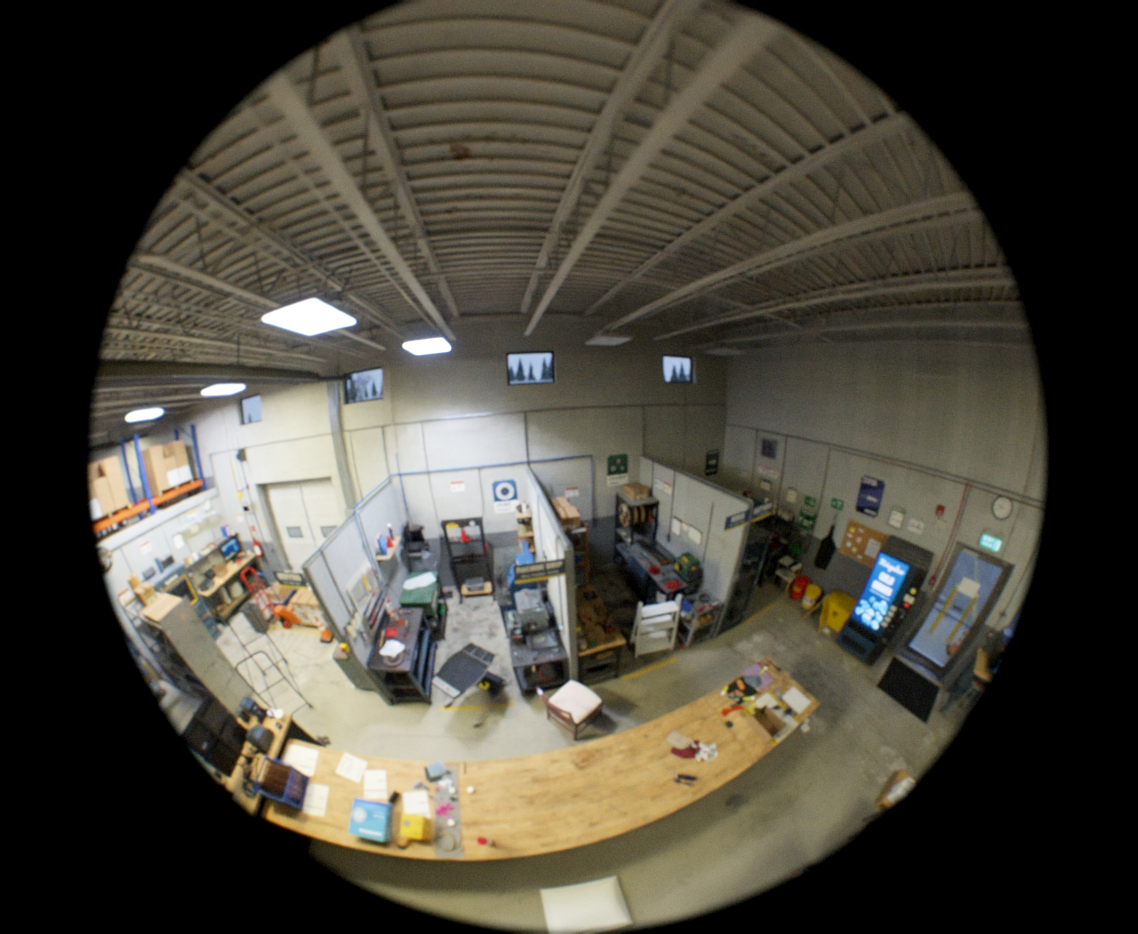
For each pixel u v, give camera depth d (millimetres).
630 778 1190
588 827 787
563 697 2333
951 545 1161
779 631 3076
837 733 1117
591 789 1124
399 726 1923
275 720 864
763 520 4955
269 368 1700
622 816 856
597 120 706
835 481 3268
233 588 2684
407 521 4473
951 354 1098
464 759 1702
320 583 1822
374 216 754
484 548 4673
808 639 2689
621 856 665
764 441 4840
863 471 2730
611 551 5807
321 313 1192
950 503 1266
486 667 2534
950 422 1267
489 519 4965
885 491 2333
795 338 3713
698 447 5878
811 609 3249
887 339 2021
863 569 2573
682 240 1880
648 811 866
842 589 2903
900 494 2075
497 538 5078
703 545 3714
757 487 5130
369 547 3044
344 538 2486
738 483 5706
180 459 2080
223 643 1684
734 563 3060
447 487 4650
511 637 2994
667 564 4204
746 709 1580
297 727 1017
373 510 3423
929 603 1302
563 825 810
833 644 2373
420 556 4229
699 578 3700
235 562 2957
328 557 2078
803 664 2311
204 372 846
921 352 1539
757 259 1258
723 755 1198
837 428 3180
